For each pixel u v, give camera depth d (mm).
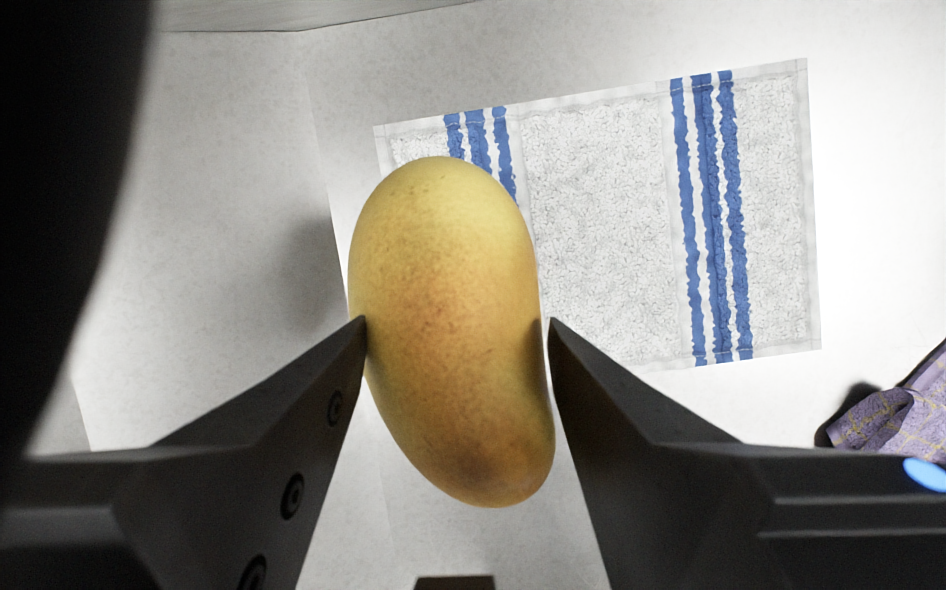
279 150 264
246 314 265
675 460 67
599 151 264
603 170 266
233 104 255
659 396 87
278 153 264
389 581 305
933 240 271
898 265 273
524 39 261
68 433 245
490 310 117
